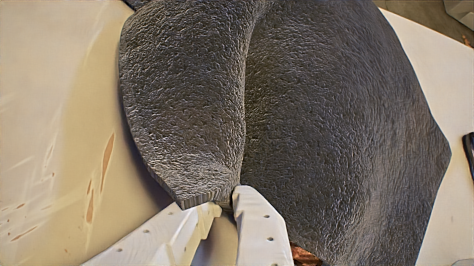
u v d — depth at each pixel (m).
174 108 0.130
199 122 0.129
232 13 0.140
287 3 0.163
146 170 0.152
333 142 0.145
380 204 0.168
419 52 0.236
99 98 0.154
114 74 0.160
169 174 0.113
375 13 0.178
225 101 0.133
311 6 0.164
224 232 0.155
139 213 0.145
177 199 0.105
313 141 0.144
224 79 0.135
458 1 1.473
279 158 0.143
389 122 0.169
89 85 0.154
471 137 0.220
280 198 0.139
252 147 0.146
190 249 0.104
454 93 0.237
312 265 0.148
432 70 0.235
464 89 0.244
